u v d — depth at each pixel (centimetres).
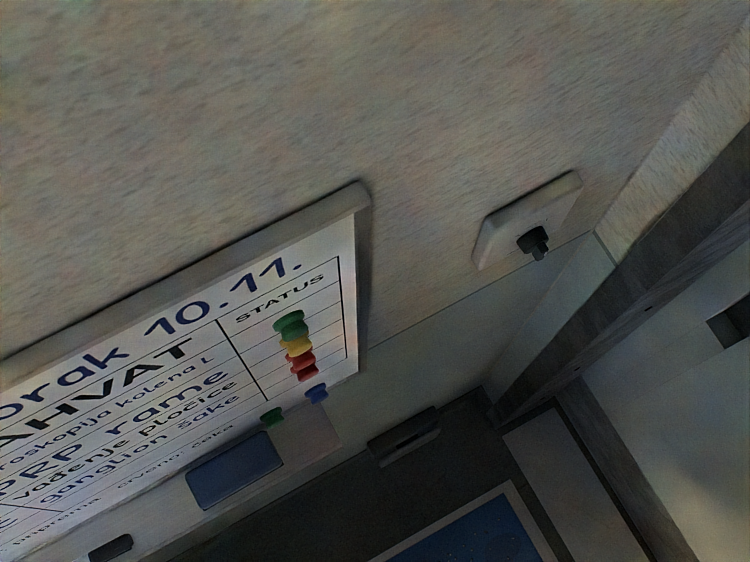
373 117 51.5
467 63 51.6
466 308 120.0
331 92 46.3
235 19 36.6
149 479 105.9
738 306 133.1
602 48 60.5
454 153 63.9
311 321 79.5
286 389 100.3
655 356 160.6
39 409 63.1
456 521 223.1
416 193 67.4
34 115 35.6
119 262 51.5
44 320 53.5
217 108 42.0
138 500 109.6
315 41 41.1
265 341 77.6
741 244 114.5
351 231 63.1
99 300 54.9
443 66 50.3
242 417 101.6
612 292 117.1
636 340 164.9
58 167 39.7
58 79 34.3
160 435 88.8
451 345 142.1
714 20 67.2
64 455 77.2
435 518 223.9
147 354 64.4
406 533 222.9
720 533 173.9
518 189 80.9
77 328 55.7
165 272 56.3
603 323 125.3
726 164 80.1
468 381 201.7
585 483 226.1
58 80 34.4
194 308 60.7
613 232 110.2
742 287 122.9
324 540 222.4
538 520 223.8
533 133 68.9
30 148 37.4
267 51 39.8
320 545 222.1
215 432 101.3
